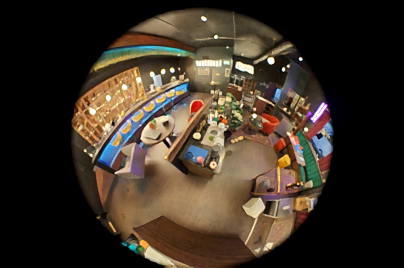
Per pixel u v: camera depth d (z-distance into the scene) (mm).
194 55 2592
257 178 1160
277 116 2068
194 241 345
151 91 3629
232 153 1801
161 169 1537
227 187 1287
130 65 1224
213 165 687
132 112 1519
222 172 1511
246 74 3620
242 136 2147
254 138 2088
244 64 2980
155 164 1606
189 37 896
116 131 1111
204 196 1193
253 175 1376
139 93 2831
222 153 841
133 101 2788
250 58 2264
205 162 778
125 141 1548
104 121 1212
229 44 1291
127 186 1046
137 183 1196
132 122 1752
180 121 2639
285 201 420
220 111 1364
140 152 1257
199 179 1430
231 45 1344
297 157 723
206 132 1049
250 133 2229
